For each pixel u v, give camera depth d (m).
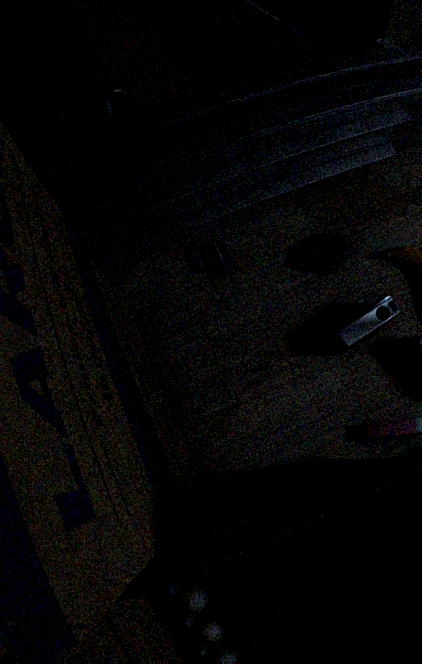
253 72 0.842
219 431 0.768
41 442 0.191
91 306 0.430
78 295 0.391
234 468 0.752
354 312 0.755
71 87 0.619
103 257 0.797
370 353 0.785
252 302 0.816
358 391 0.771
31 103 0.621
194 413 0.777
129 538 0.257
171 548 0.490
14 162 0.312
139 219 0.759
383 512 0.498
